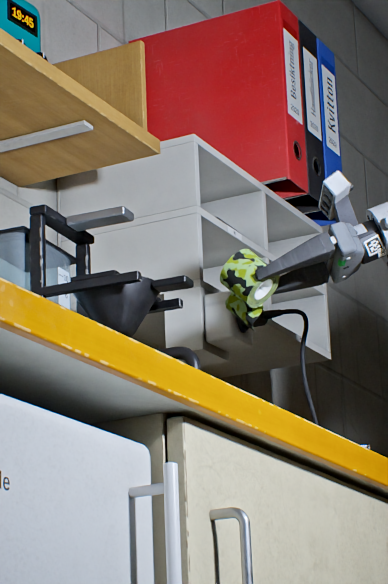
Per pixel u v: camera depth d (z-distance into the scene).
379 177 3.943
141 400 1.409
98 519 1.319
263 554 1.543
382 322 3.778
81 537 1.290
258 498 1.556
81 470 1.308
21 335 1.197
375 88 4.033
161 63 2.787
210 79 2.732
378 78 4.068
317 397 3.336
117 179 2.468
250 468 1.551
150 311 2.045
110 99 2.366
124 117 2.232
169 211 2.409
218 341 2.327
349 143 3.789
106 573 1.316
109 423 1.475
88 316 1.997
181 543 1.412
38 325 1.206
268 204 2.688
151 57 2.800
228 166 2.522
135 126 2.257
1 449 1.210
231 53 2.726
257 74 2.691
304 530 1.641
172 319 2.359
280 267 1.967
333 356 3.458
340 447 1.709
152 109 2.771
